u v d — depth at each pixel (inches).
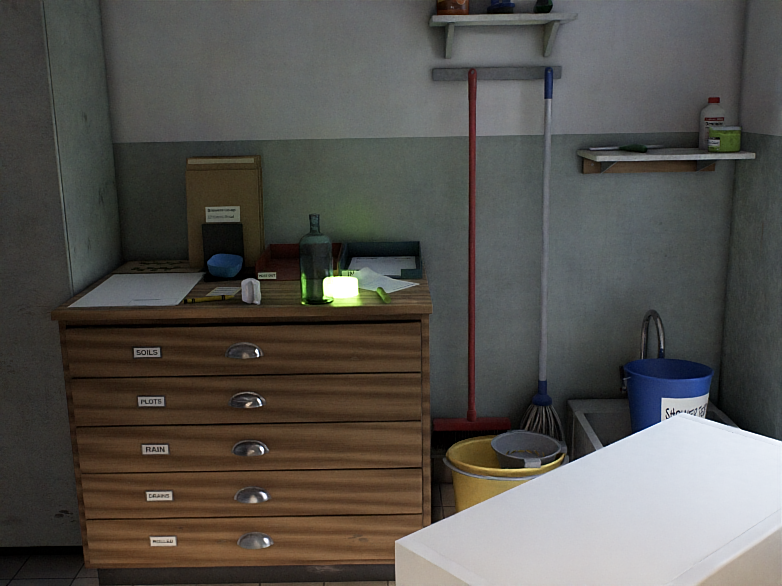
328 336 90.97
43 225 96.18
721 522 51.03
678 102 112.57
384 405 92.71
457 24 107.53
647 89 112.20
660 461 59.46
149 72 111.75
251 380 92.08
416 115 112.97
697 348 120.14
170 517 96.09
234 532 96.11
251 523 95.86
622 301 118.62
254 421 93.13
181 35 110.71
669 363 109.30
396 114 112.94
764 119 105.03
